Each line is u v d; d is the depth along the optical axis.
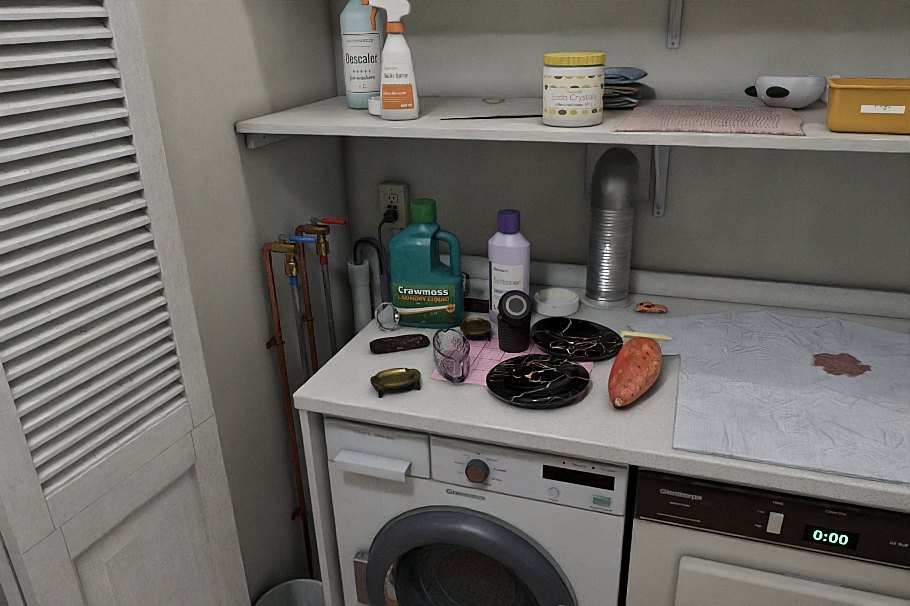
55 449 0.952
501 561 1.334
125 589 1.098
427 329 1.604
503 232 1.530
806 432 1.174
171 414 1.140
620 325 1.593
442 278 1.556
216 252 1.432
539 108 1.505
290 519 1.831
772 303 1.663
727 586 1.201
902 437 1.152
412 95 1.388
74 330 0.969
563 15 1.589
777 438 1.160
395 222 1.888
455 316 1.592
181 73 1.284
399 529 1.401
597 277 1.668
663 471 1.195
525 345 1.475
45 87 0.890
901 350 1.433
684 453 1.137
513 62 1.664
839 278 1.612
